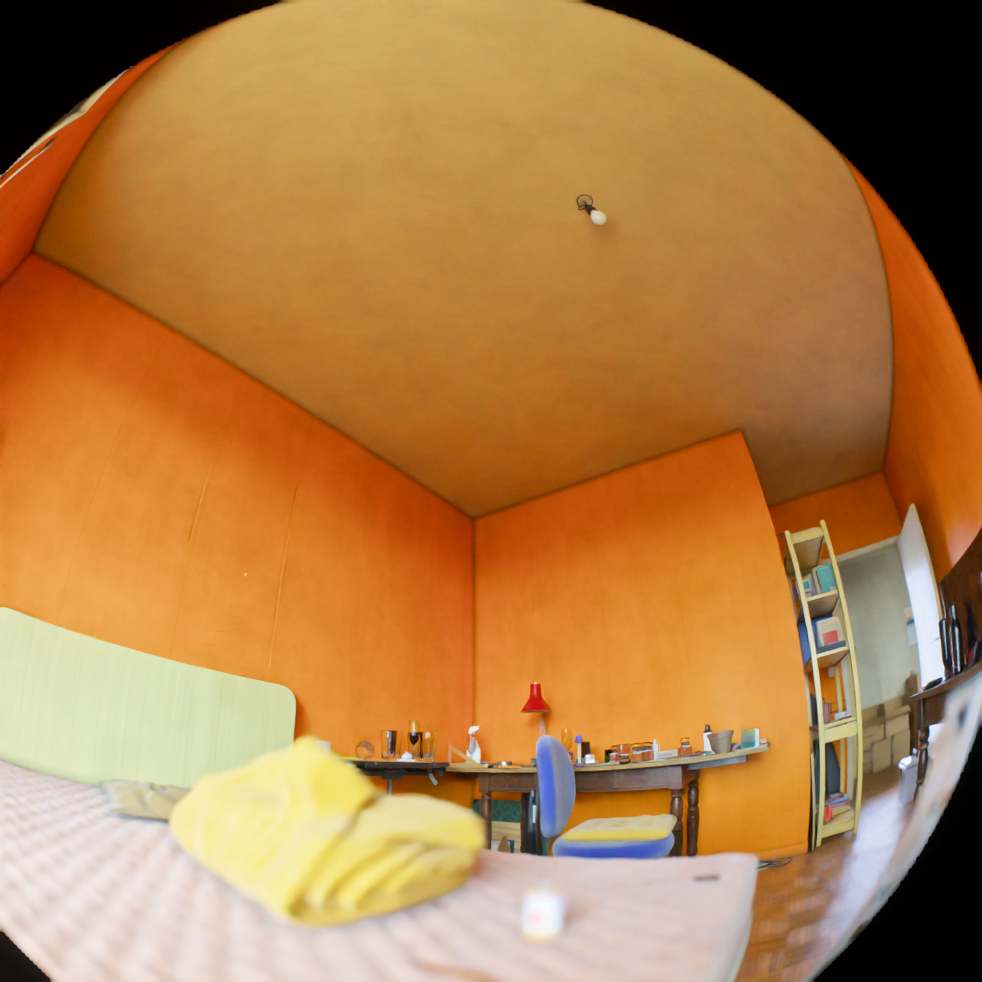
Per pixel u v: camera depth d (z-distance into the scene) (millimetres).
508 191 1484
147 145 1075
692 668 2473
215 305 1995
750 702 2165
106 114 776
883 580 3576
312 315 2112
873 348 1722
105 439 1724
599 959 390
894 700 3039
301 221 1612
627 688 2700
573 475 3370
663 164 1229
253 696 1943
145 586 1765
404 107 1136
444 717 3087
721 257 1586
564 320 2102
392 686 2787
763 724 2065
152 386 1960
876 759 2754
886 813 1399
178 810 824
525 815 2537
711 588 2553
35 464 1431
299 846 566
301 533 2539
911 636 3102
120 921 350
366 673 2652
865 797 2046
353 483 2970
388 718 2689
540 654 3188
